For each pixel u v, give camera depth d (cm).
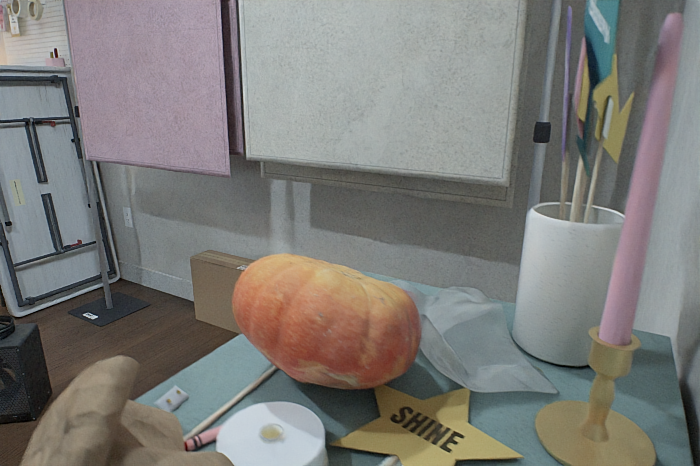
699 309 50.6
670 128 104.3
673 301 66.7
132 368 31.2
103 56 186.7
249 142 160.1
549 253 45.8
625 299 33.0
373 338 36.3
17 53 272.5
